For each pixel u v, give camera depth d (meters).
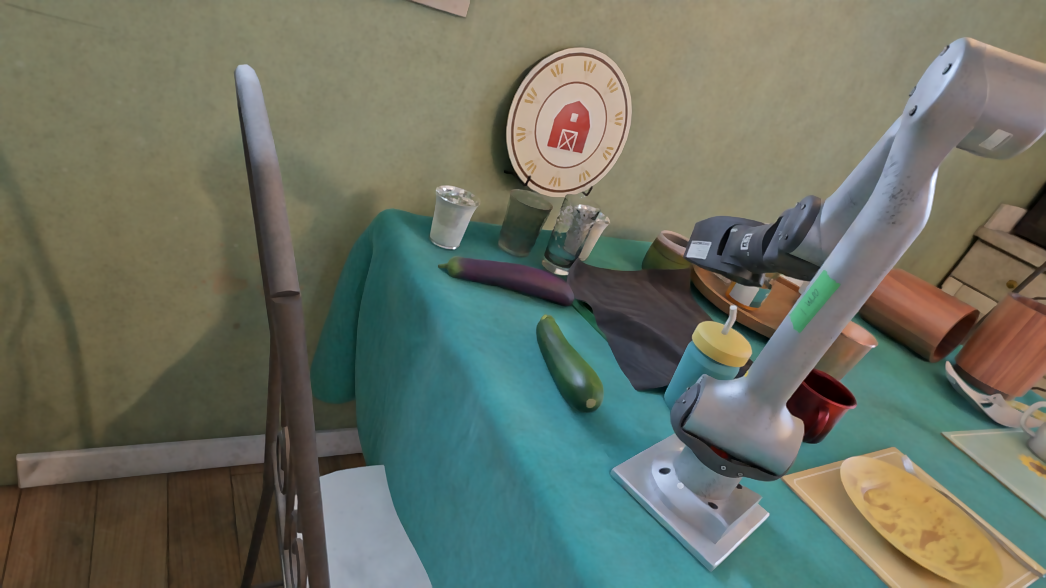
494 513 0.693
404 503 0.878
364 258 1.070
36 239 0.978
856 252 0.499
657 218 1.552
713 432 0.610
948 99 0.420
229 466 1.420
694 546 0.611
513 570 0.647
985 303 2.309
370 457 1.037
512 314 0.906
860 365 1.188
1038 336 1.206
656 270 1.180
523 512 0.638
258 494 1.377
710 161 1.513
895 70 1.606
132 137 0.951
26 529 1.155
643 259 1.220
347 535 0.835
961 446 1.021
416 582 0.812
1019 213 2.346
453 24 1.057
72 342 1.100
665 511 0.640
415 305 0.894
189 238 1.079
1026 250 2.189
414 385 0.902
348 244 1.219
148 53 0.897
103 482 1.281
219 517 1.300
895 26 1.512
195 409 1.295
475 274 0.928
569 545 0.568
